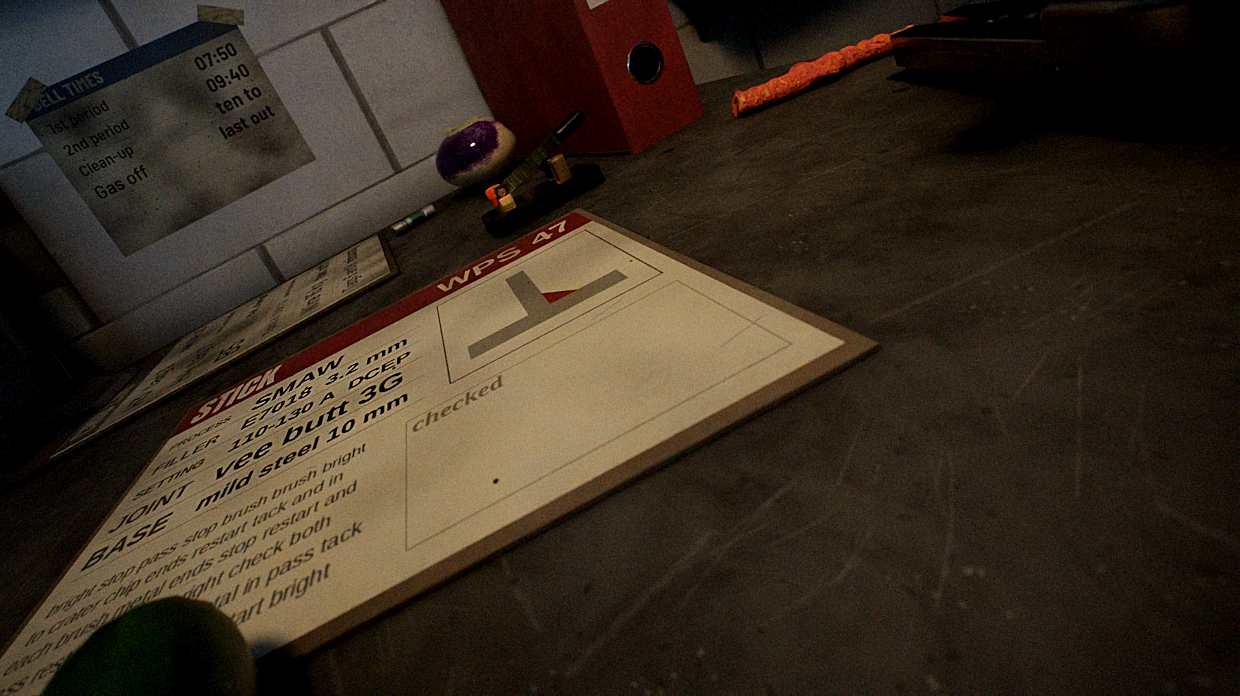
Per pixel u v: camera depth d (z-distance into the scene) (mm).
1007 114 198
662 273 203
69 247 575
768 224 205
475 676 97
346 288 420
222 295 628
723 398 129
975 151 185
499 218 363
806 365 126
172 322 615
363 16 634
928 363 114
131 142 577
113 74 564
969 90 234
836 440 107
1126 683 62
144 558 185
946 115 221
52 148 556
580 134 474
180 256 609
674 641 87
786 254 179
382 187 667
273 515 172
